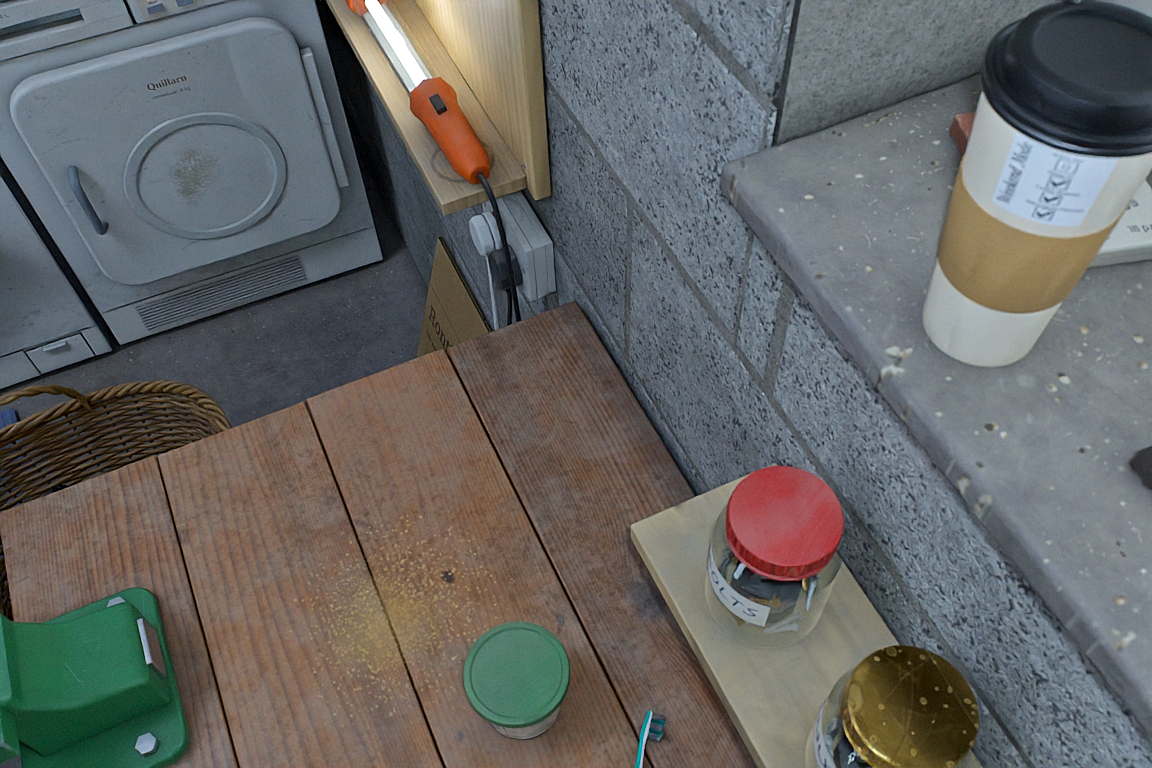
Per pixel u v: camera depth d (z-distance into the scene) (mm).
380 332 2254
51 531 988
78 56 1714
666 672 891
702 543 745
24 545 980
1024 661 563
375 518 986
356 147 2586
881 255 570
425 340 2013
